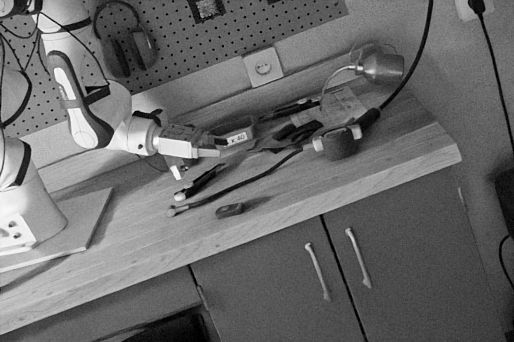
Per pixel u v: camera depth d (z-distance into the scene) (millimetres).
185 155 2850
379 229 2692
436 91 3288
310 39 3190
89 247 2787
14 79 2820
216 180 2891
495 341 2831
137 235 2757
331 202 2636
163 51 3124
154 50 3057
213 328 3445
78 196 3103
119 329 2691
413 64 2975
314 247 2686
